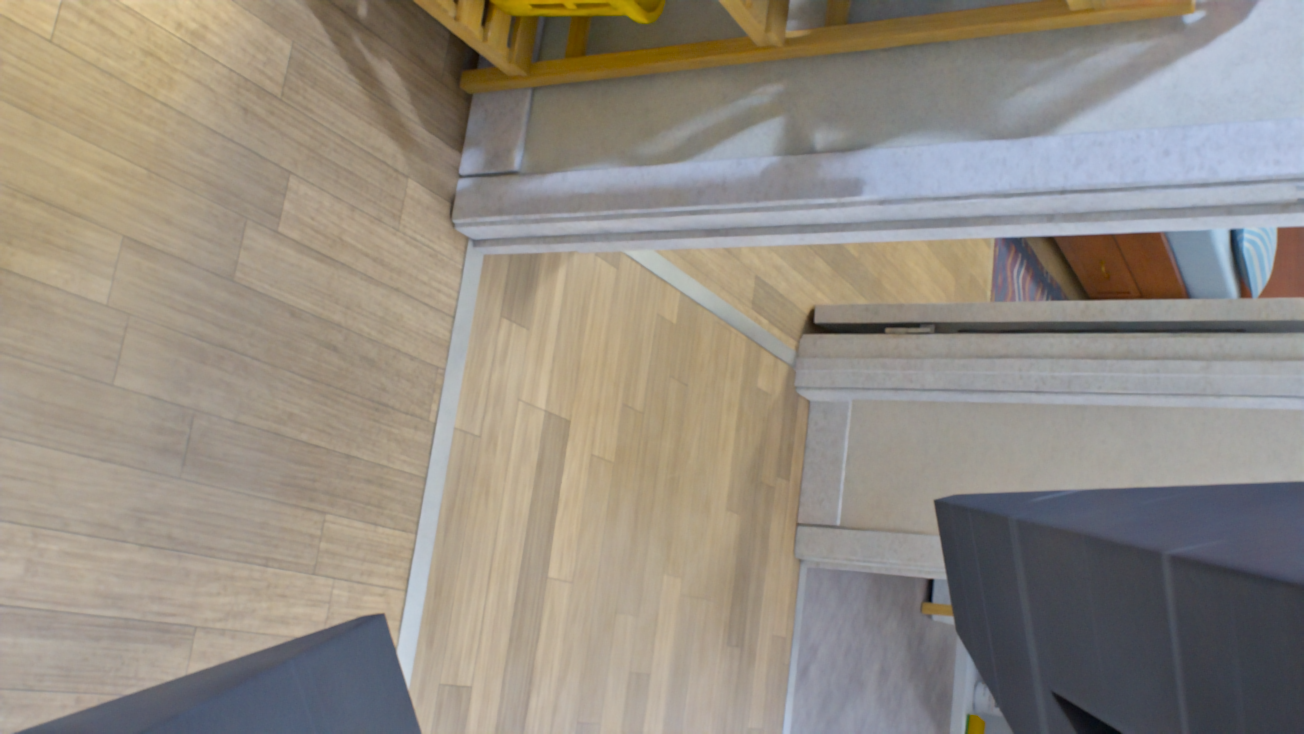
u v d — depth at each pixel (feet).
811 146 4.772
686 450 7.343
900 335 8.487
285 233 4.617
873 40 4.629
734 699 7.917
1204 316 7.769
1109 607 0.187
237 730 0.216
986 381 8.119
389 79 5.103
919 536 8.346
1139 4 4.199
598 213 5.102
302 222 4.691
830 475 8.737
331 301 4.824
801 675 8.854
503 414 5.787
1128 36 4.325
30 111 3.736
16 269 3.699
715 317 7.661
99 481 3.945
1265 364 7.363
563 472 6.221
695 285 7.414
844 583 9.574
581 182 5.168
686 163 4.960
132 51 4.043
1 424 3.661
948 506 0.267
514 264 5.856
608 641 6.598
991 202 4.400
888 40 4.614
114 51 3.985
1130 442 7.940
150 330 4.107
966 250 12.436
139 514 4.074
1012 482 8.204
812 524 8.744
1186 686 0.166
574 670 6.316
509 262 5.822
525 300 5.934
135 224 4.056
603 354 6.541
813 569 9.037
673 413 7.204
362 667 0.269
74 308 3.866
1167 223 4.282
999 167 4.369
